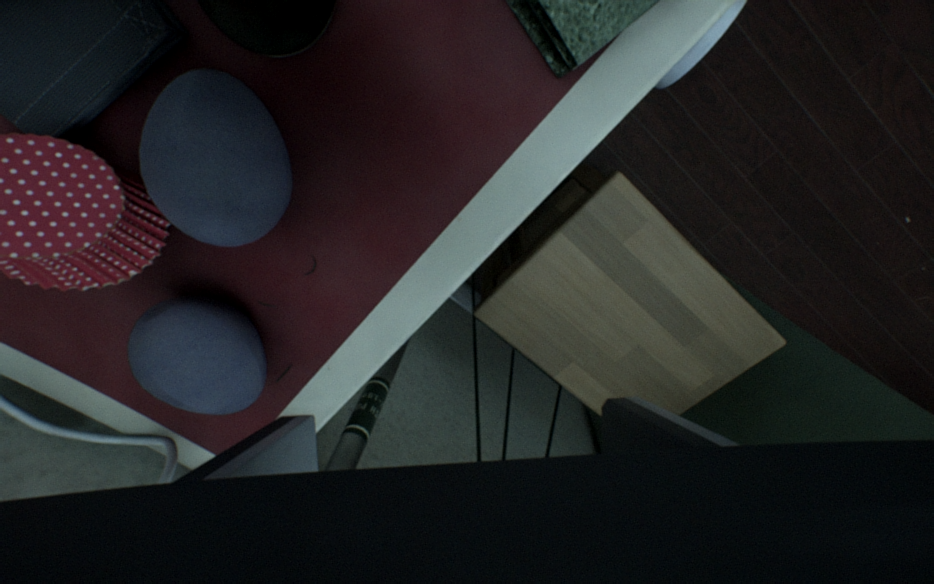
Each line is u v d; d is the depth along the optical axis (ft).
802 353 2.198
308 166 0.703
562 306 1.806
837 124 2.825
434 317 2.690
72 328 0.863
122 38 0.606
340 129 0.676
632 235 1.662
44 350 0.889
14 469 0.887
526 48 0.616
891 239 3.123
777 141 2.881
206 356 0.677
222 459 0.212
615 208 1.621
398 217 0.732
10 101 0.646
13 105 0.649
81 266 0.601
